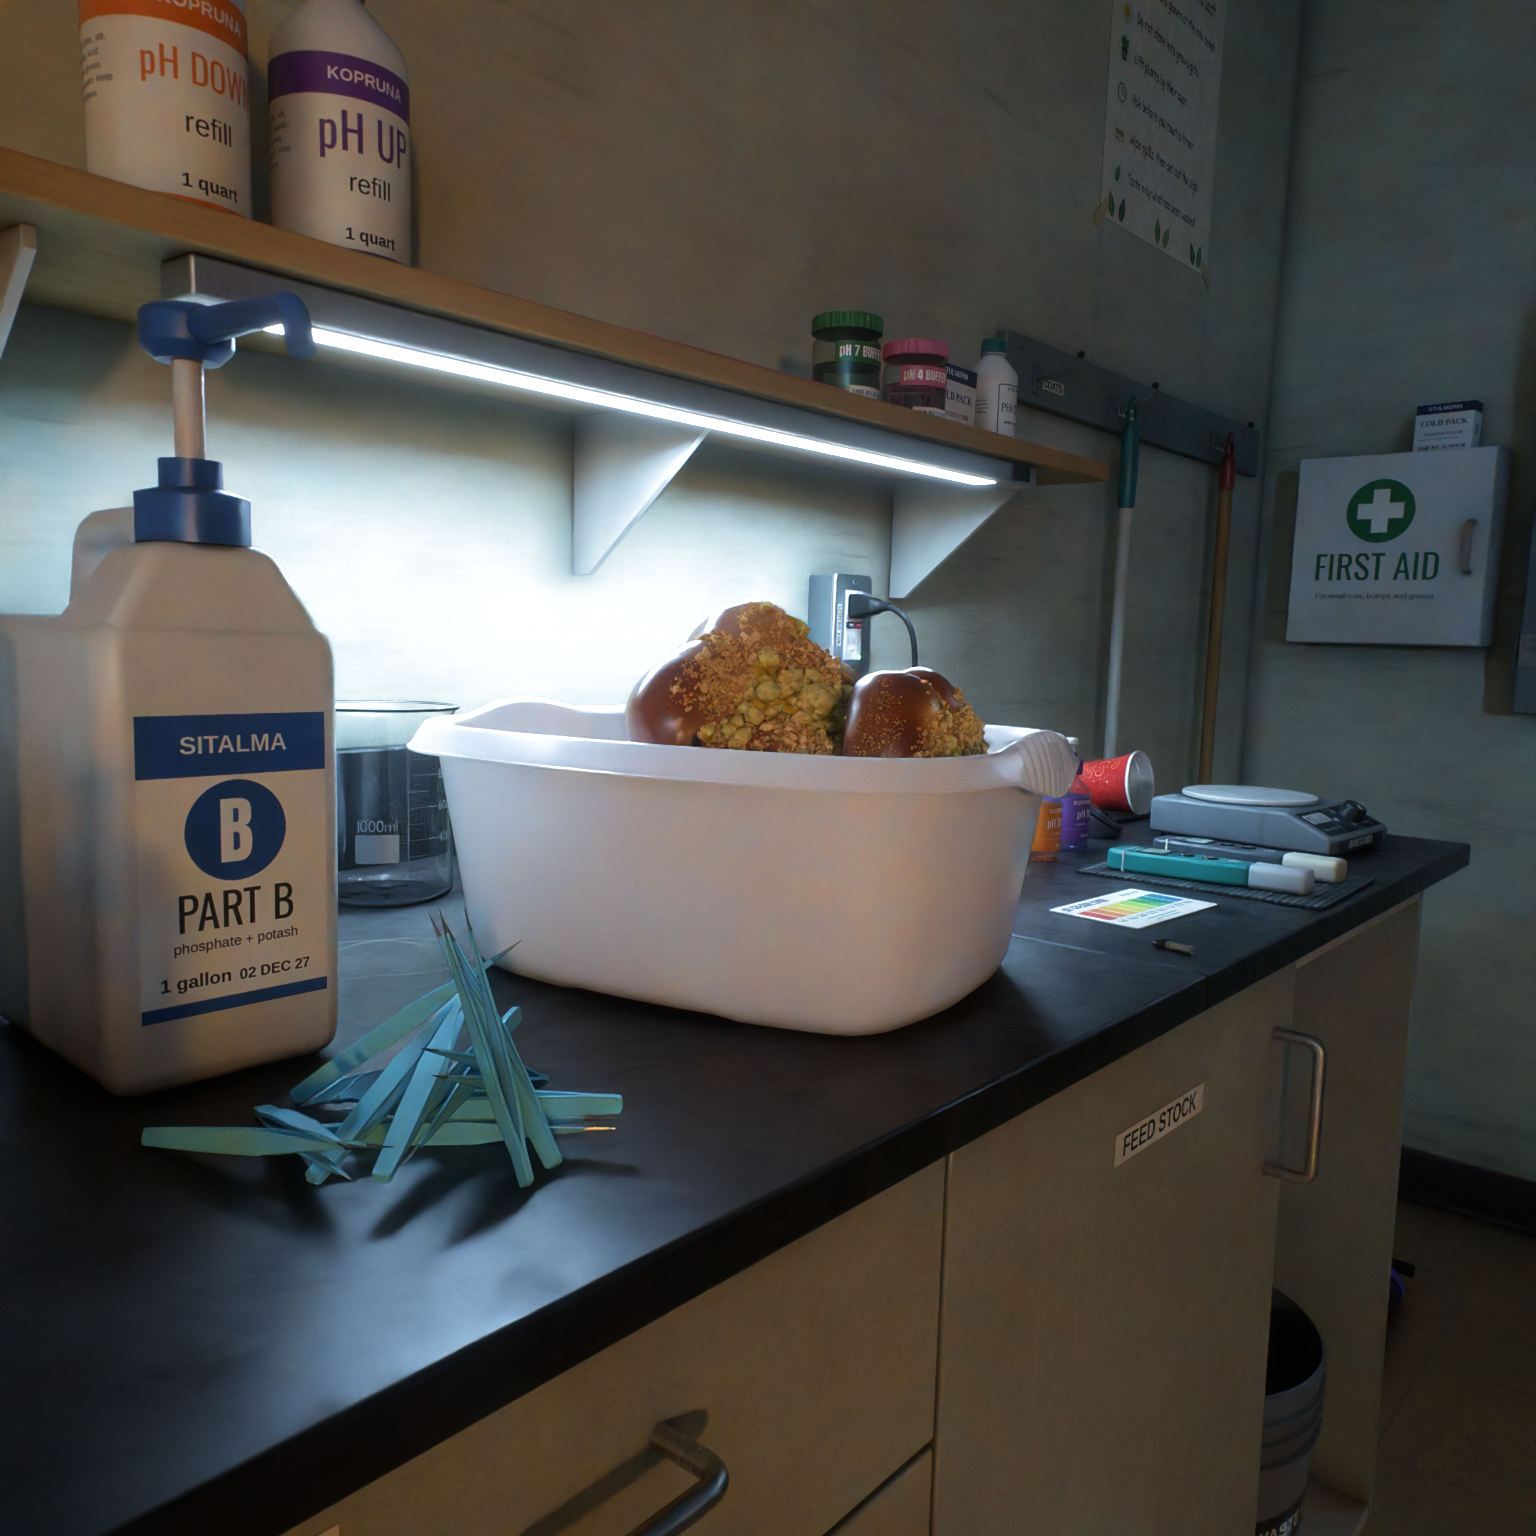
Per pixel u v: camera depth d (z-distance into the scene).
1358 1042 1.419
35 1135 0.491
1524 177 2.289
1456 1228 2.403
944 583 1.716
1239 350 2.441
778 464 1.424
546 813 0.664
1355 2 2.451
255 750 0.541
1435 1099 2.488
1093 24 1.875
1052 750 0.663
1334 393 2.519
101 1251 0.404
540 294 1.146
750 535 1.399
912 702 0.637
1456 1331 2.041
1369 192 2.455
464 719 0.776
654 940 0.646
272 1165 0.469
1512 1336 2.033
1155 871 1.088
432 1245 0.412
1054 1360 0.706
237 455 0.946
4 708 0.573
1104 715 2.144
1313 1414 1.255
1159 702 2.318
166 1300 0.376
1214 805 1.281
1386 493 2.351
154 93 0.732
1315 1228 1.465
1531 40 2.270
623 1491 0.439
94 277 0.753
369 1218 0.430
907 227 1.569
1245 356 2.467
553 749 0.635
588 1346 0.390
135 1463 0.304
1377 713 2.506
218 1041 0.545
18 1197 0.440
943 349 1.308
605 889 0.653
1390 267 2.439
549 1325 0.377
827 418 1.128
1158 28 2.033
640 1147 0.494
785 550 1.448
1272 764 2.647
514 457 1.141
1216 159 2.264
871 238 1.515
